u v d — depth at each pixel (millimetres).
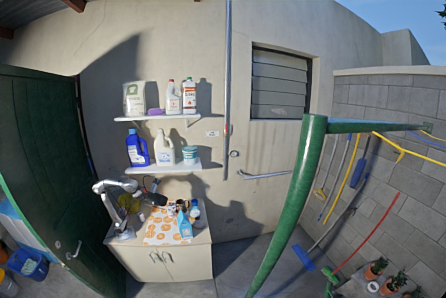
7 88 252
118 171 1126
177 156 1197
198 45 975
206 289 1011
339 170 1255
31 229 297
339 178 1295
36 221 338
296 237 1629
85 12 667
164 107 1064
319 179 1586
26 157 380
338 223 1214
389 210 687
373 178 910
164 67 977
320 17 1051
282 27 1035
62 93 693
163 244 807
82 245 631
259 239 1670
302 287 931
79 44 751
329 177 1433
